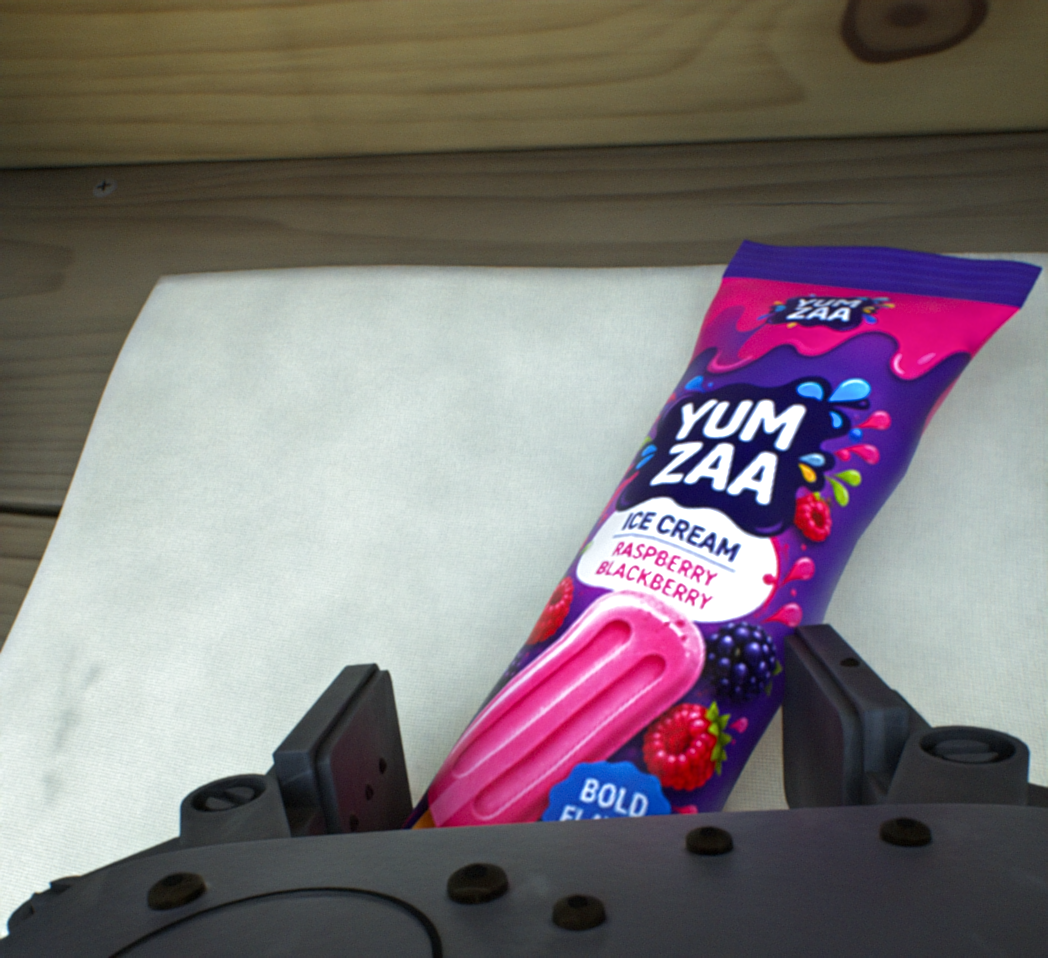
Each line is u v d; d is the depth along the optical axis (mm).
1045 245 196
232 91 242
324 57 228
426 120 238
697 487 144
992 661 158
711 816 75
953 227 203
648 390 198
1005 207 203
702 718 131
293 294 233
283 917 65
